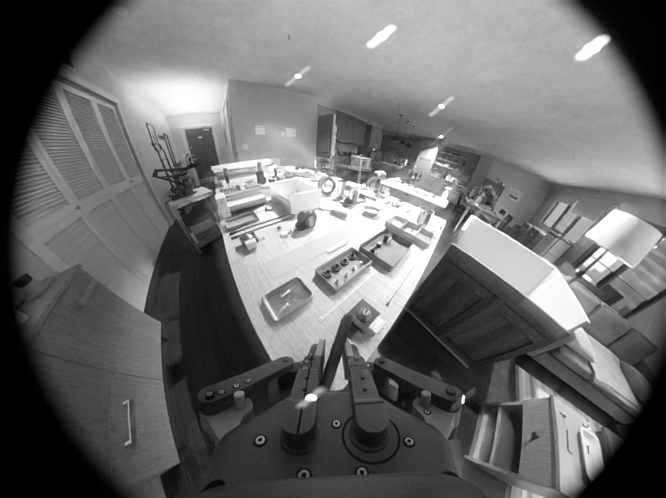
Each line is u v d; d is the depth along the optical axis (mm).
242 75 1246
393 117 3317
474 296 615
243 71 1150
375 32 620
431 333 950
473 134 2437
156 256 1030
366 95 2169
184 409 318
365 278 382
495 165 3496
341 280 363
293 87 1934
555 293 384
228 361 616
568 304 277
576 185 1299
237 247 405
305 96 2350
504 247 741
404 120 3340
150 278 820
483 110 1313
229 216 554
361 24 548
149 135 1072
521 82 497
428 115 2429
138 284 644
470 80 862
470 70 720
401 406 52
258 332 227
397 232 609
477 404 494
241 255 382
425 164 5031
